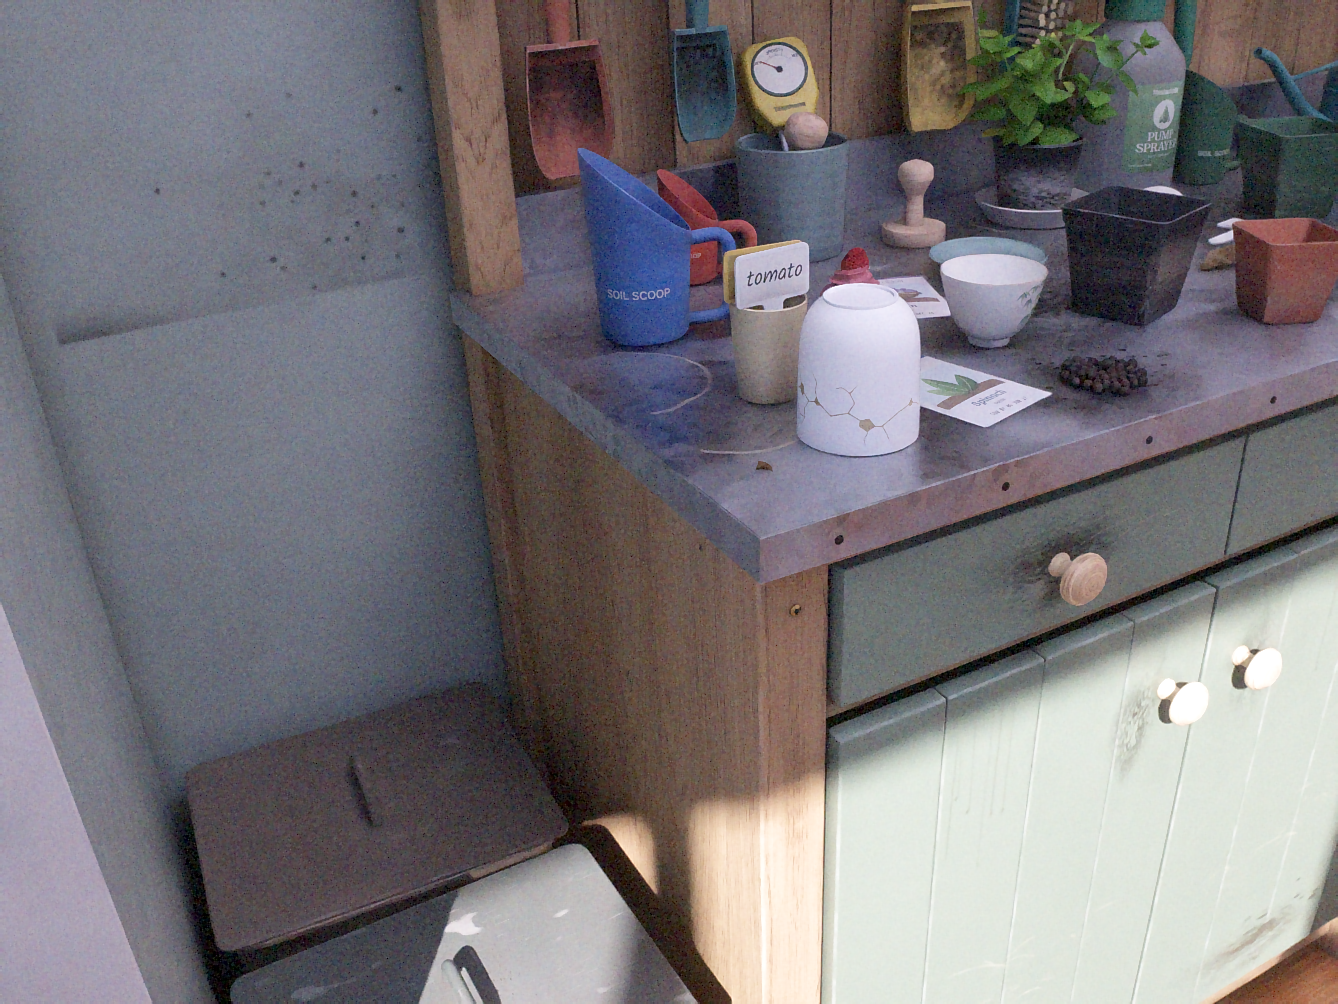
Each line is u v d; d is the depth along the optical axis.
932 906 0.912
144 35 0.942
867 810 0.826
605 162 0.938
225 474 1.118
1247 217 1.201
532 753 1.329
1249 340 0.895
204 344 1.062
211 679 1.194
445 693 1.282
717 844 0.927
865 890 0.862
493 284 1.088
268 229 1.049
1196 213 0.904
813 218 1.097
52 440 1.031
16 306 0.977
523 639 1.261
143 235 1.002
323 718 1.273
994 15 1.278
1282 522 0.930
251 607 1.184
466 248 1.063
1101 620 0.892
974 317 0.880
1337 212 1.207
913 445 0.759
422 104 1.068
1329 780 1.156
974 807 0.885
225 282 1.049
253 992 0.936
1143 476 0.823
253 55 0.986
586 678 1.123
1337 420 0.910
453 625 1.304
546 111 1.048
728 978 0.985
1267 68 1.505
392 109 1.057
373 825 1.101
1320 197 1.174
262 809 1.129
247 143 1.012
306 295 1.088
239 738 1.235
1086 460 0.767
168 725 1.192
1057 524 0.799
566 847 1.067
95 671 0.812
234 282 1.053
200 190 1.009
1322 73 1.540
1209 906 1.140
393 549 1.233
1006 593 0.803
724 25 1.070
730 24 1.141
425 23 1.004
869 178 1.266
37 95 0.923
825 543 0.688
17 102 0.919
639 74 1.118
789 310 0.791
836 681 0.767
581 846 1.068
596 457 0.947
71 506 1.043
